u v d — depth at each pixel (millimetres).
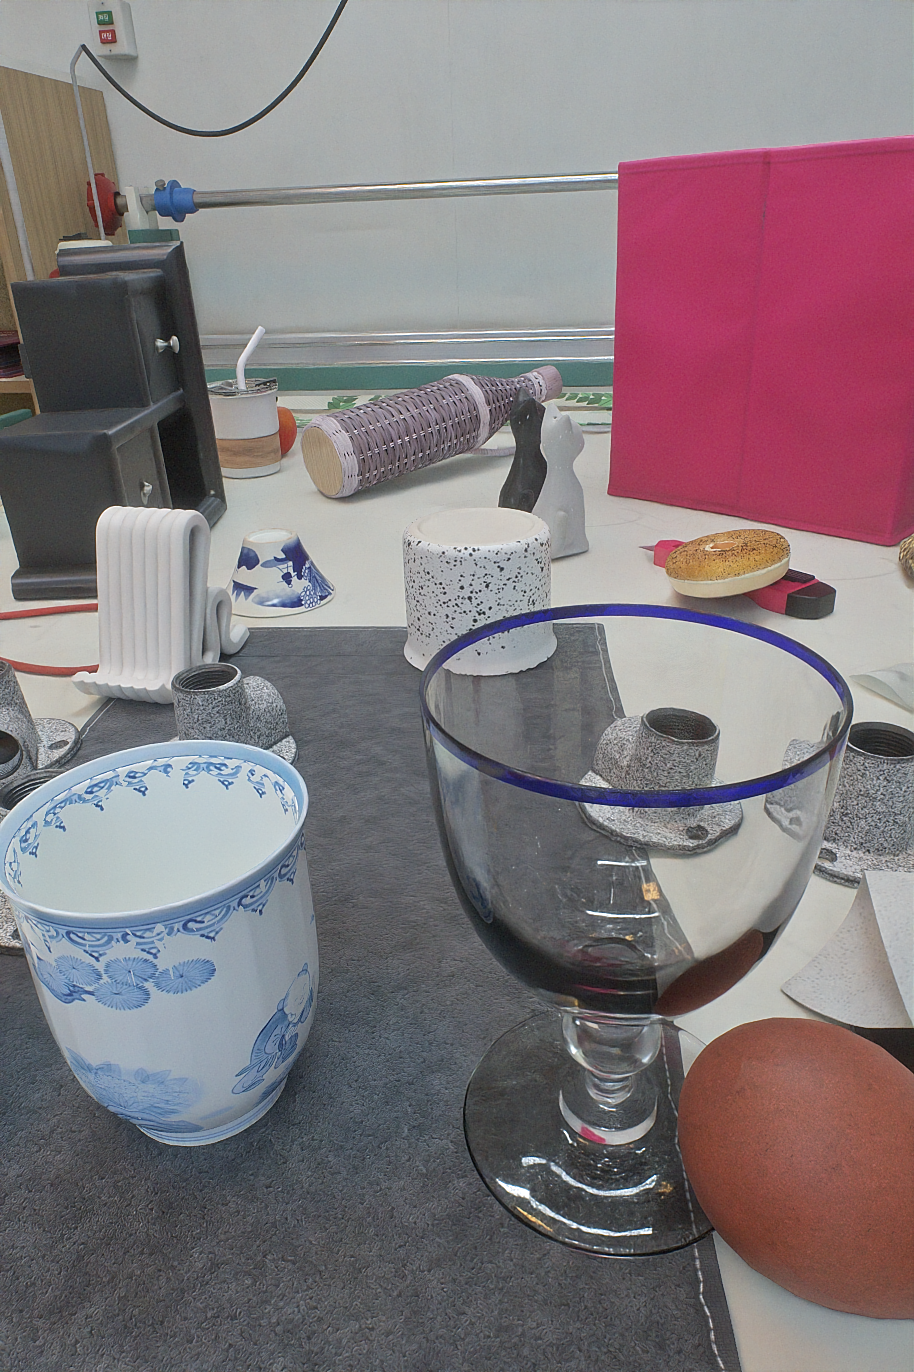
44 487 674
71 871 269
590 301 1574
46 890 259
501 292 1590
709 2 1373
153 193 1474
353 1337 218
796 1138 200
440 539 516
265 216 1595
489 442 1137
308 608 650
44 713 524
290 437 1087
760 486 785
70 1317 224
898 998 284
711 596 595
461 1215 244
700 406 797
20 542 692
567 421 682
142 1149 265
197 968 223
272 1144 265
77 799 267
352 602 663
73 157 1465
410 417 917
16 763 447
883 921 286
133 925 212
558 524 713
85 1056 235
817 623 598
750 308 740
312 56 1145
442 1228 241
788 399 742
